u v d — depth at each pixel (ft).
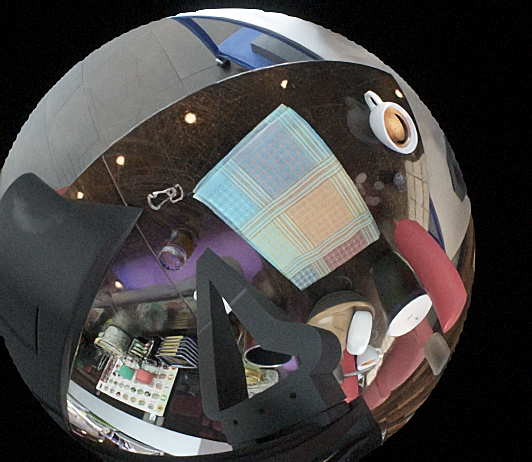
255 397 0.166
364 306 0.948
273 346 0.182
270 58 1.406
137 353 1.605
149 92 2.399
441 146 0.516
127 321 1.673
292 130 0.642
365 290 1.062
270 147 0.702
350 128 0.620
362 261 0.959
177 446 0.841
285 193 0.806
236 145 0.749
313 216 0.840
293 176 0.761
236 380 0.231
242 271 1.117
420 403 2.327
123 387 1.473
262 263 1.068
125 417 1.111
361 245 0.856
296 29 0.427
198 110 0.691
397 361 1.498
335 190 0.749
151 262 1.191
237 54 1.480
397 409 5.361
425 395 2.381
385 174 0.684
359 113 0.565
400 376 1.341
